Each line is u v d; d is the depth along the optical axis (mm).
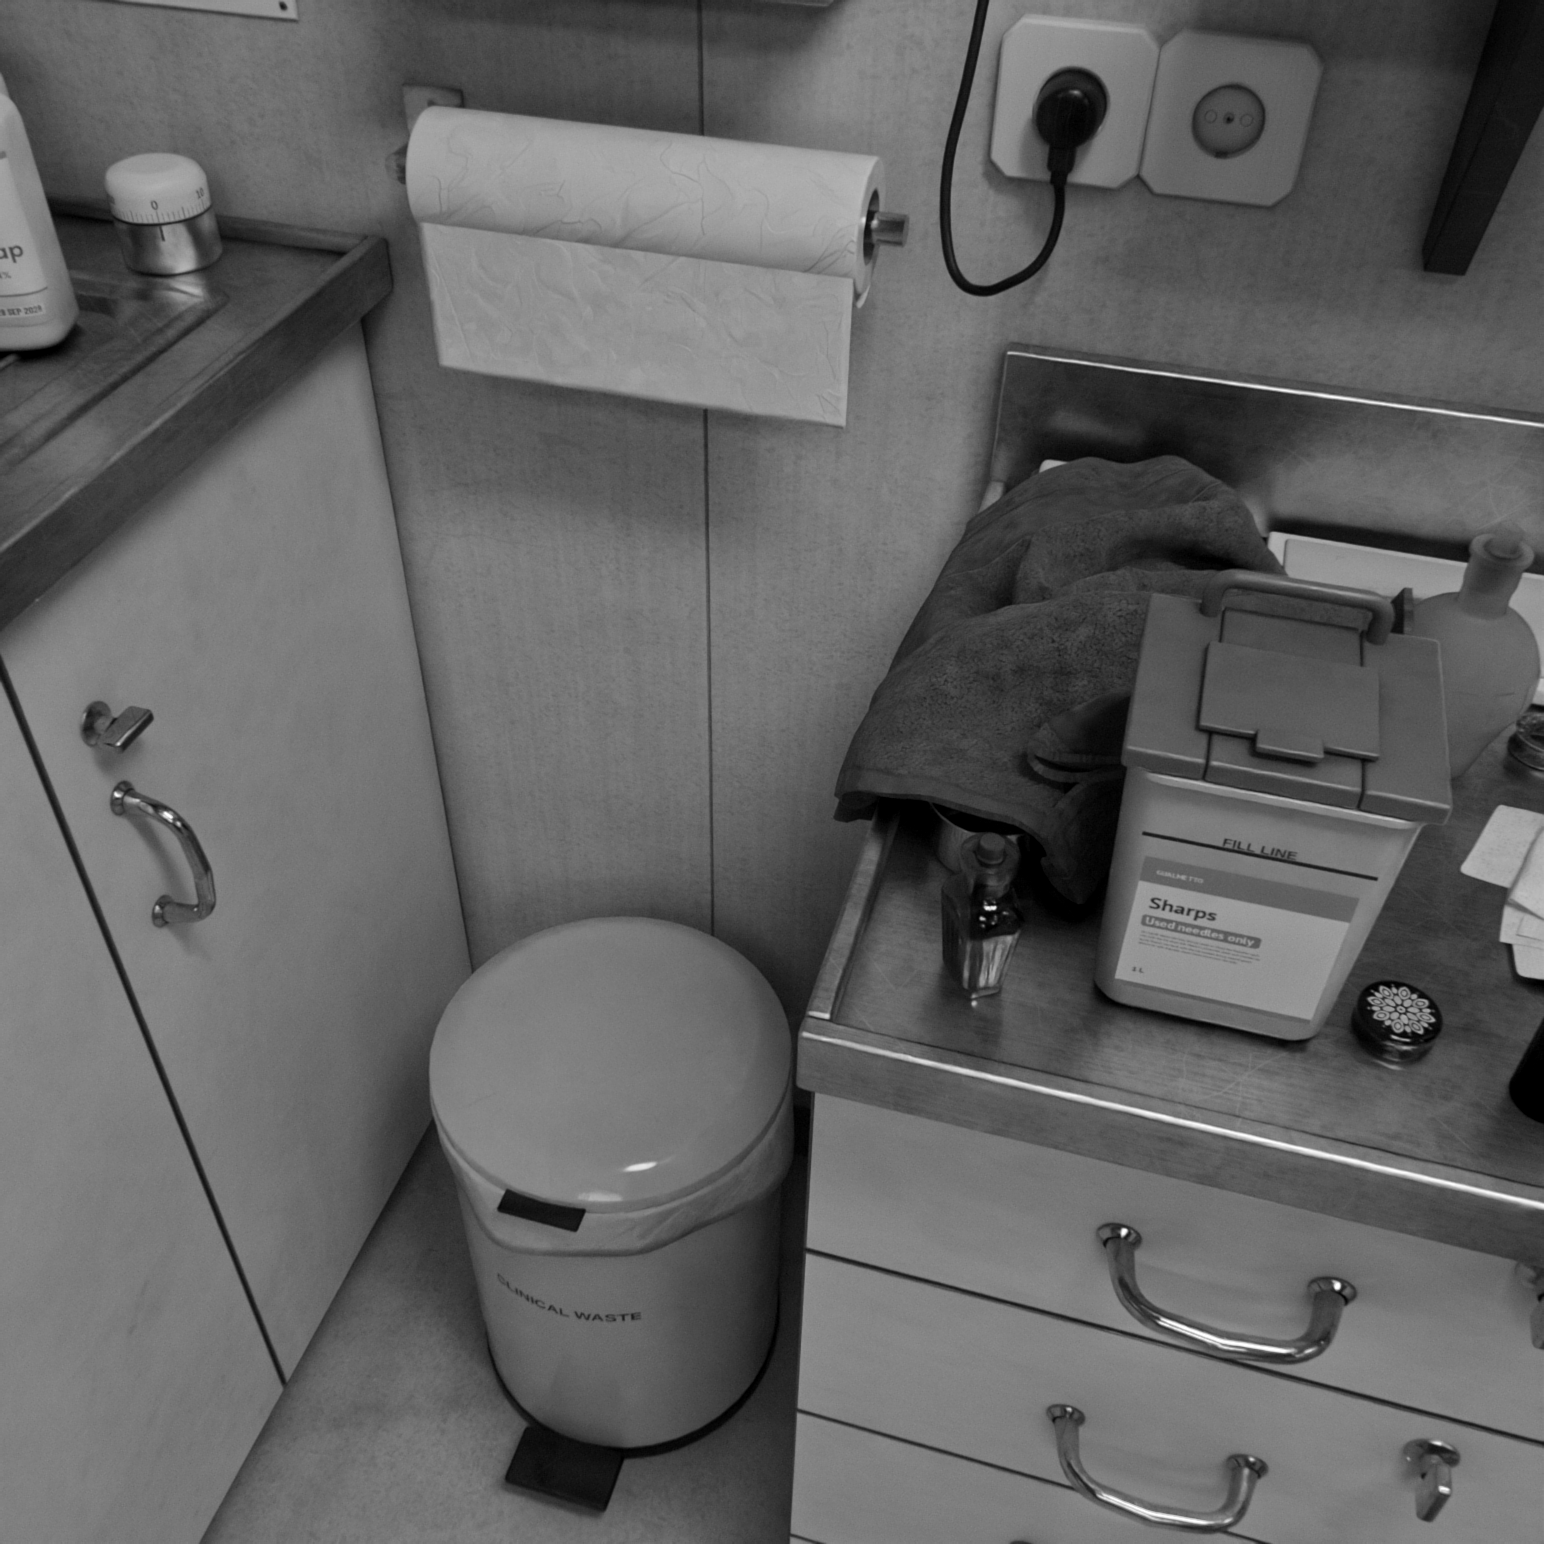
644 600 1157
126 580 864
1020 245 907
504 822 1363
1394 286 863
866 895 700
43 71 1014
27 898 835
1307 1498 813
